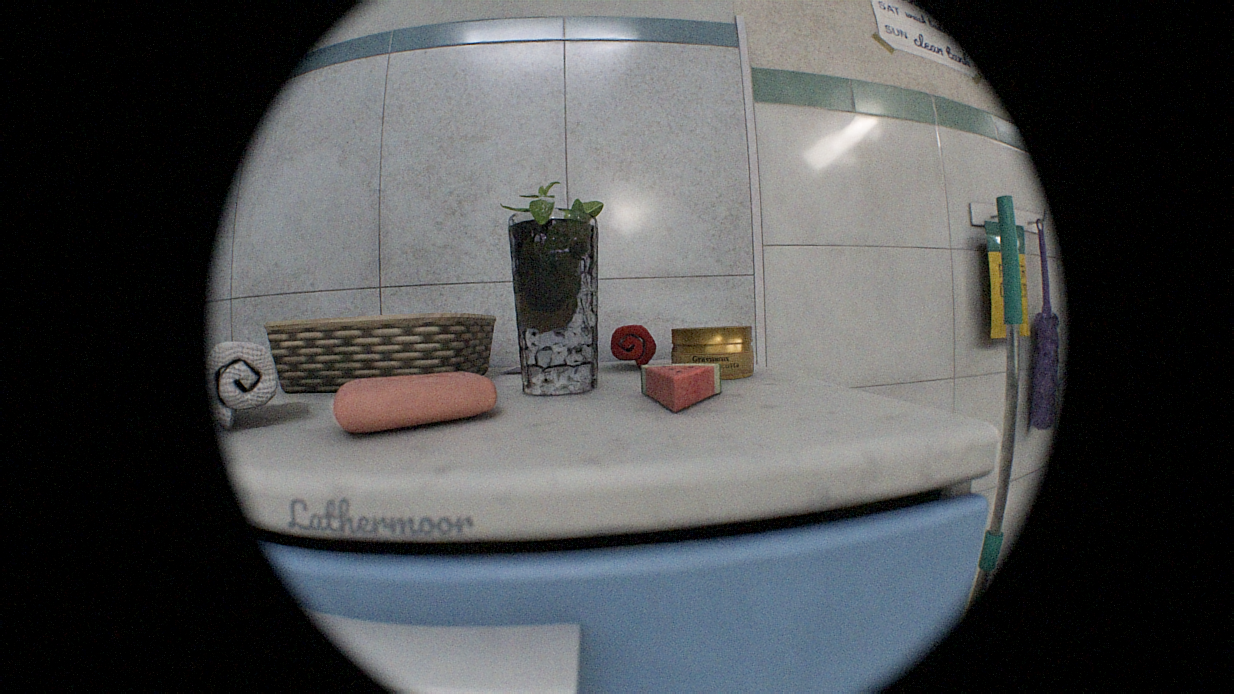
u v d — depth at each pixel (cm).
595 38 58.0
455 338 35.9
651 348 43.9
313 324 32.6
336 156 54.5
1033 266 68.6
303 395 33.1
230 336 53.1
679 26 59.3
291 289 54.3
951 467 15.9
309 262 54.5
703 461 15.3
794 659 14.9
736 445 16.7
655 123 59.3
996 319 62.8
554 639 13.1
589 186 58.5
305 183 54.0
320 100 53.8
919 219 65.1
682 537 44.3
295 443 17.7
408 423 20.2
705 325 60.8
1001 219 50.0
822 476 15.2
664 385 24.2
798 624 14.9
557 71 57.6
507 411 25.4
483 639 12.9
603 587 14.0
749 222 61.1
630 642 14.2
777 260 62.5
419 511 13.7
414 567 13.7
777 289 62.7
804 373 63.5
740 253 61.1
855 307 64.1
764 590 14.7
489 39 56.4
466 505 13.9
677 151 59.7
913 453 15.7
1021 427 69.1
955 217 66.0
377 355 33.8
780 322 62.8
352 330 33.2
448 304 56.9
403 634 12.7
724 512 14.9
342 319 32.8
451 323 35.0
